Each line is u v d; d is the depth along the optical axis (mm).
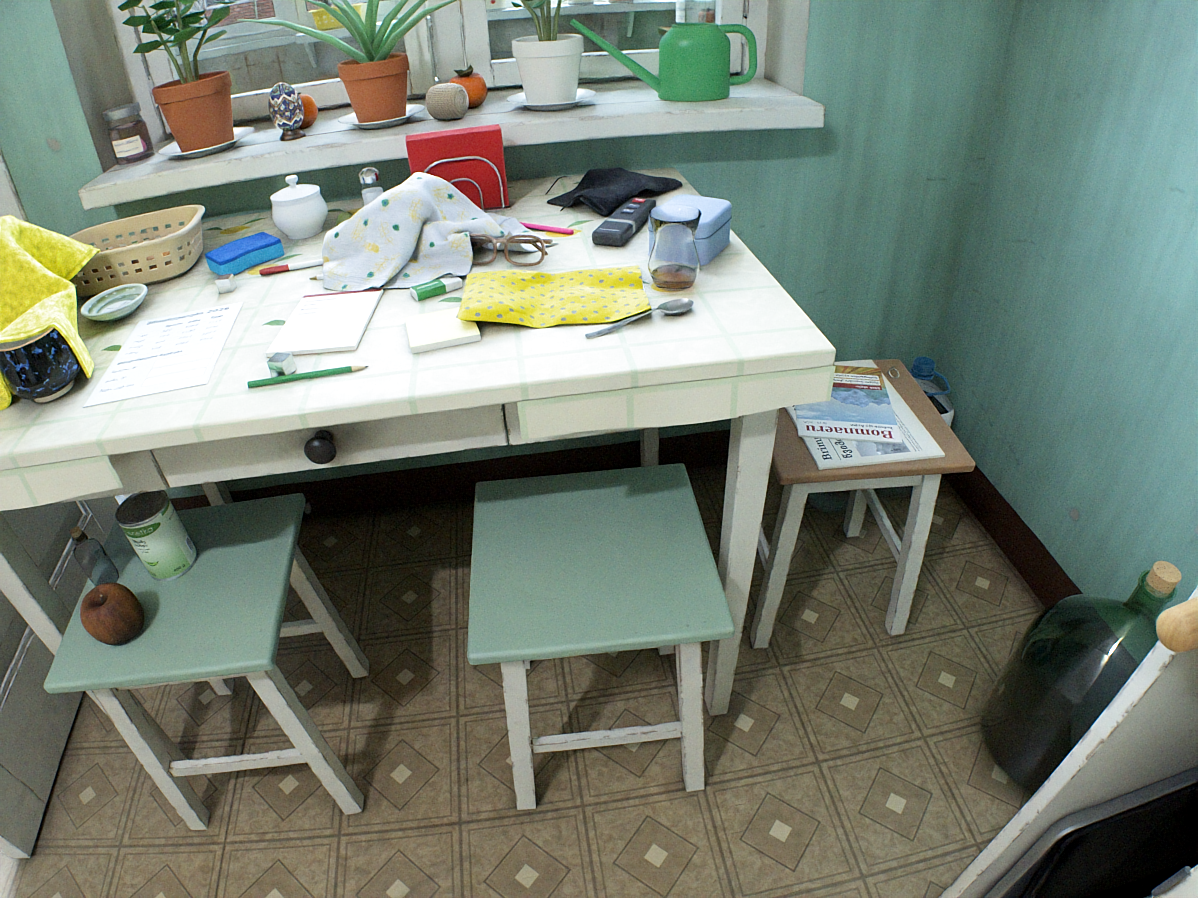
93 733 1166
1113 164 1004
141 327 829
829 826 1021
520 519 973
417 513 1640
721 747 1143
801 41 1170
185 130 1048
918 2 1125
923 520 1135
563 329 759
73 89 994
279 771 1122
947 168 1335
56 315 687
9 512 1102
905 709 1174
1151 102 900
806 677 1243
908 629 1312
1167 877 801
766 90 1252
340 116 1245
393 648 1331
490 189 1070
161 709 1215
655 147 1237
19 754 998
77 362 704
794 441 1088
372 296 840
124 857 982
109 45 1095
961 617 1325
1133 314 1022
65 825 1016
